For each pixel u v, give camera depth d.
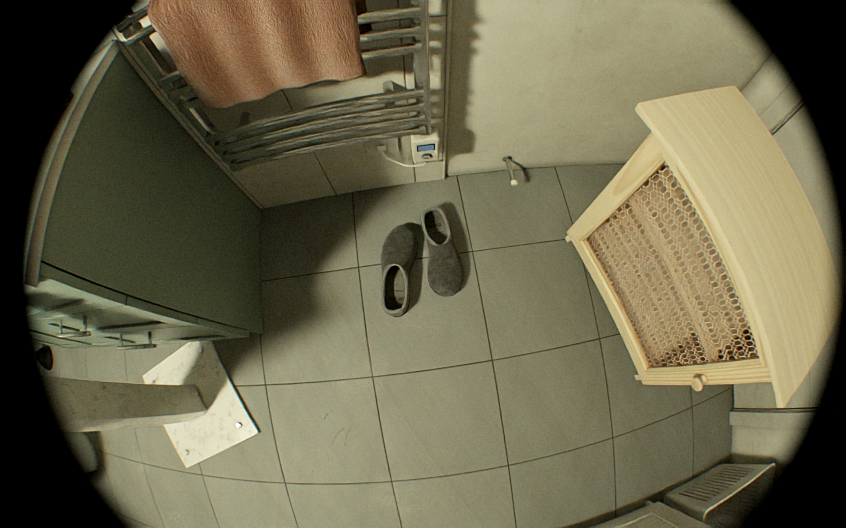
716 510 0.836
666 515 0.705
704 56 0.605
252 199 1.085
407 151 0.994
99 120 0.365
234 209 0.952
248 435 0.955
